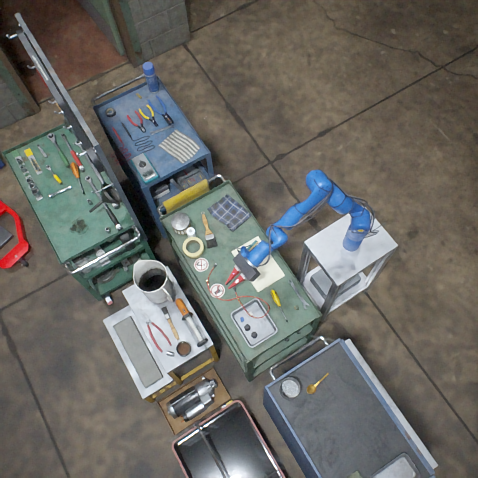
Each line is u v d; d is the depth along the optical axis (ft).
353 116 13.428
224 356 11.092
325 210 12.403
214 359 10.713
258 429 10.527
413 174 12.751
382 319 11.368
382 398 7.798
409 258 11.908
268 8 14.865
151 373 10.041
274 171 12.832
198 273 8.982
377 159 12.928
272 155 13.010
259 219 12.330
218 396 10.762
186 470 9.736
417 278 11.722
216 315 9.764
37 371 11.027
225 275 8.962
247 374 9.564
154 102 10.304
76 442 10.485
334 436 7.553
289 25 14.619
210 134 13.270
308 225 12.256
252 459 10.074
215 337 11.251
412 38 14.375
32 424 10.629
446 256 11.918
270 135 13.239
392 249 9.145
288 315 8.678
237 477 9.959
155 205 10.231
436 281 11.690
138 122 10.126
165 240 12.147
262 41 14.415
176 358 9.399
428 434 10.471
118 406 10.731
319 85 13.821
